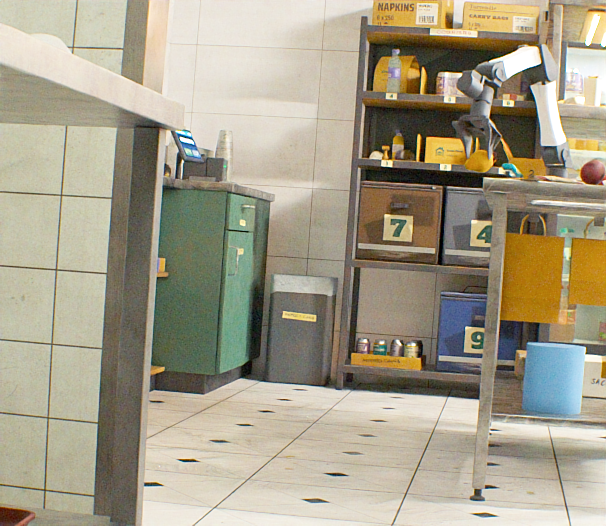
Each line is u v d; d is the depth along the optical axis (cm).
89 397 271.3
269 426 504.5
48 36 163.1
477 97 391.3
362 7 688.5
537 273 521.0
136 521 197.4
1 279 273.8
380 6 651.8
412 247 644.0
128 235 196.6
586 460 465.2
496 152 678.5
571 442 509.9
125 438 197.1
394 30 641.0
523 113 662.7
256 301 677.1
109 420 270.6
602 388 434.2
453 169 637.9
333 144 691.5
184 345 591.2
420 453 461.2
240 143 698.4
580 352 385.9
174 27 702.8
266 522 330.8
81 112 178.0
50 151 271.9
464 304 640.6
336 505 358.9
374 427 521.1
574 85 624.1
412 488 391.9
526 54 403.4
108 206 270.3
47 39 162.5
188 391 591.2
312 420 530.0
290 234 695.2
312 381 658.0
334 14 690.6
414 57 659.1
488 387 376.2
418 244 643.8
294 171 694.5
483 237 638.9
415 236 643.9
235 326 617.1
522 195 379.7
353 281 687.3
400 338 687.8
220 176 628.0
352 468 421.2
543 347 385.0
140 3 268.7
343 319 646.5
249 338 665.4
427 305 685.6
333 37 690.8
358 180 689.9
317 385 658.4
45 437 272.8
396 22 649.5
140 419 196.8
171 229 591.4
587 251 518.0
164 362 592.5
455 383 684.0
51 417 272.6
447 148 648.3
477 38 641.1
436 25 643.7
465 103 636.6
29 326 273.0
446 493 386.7
